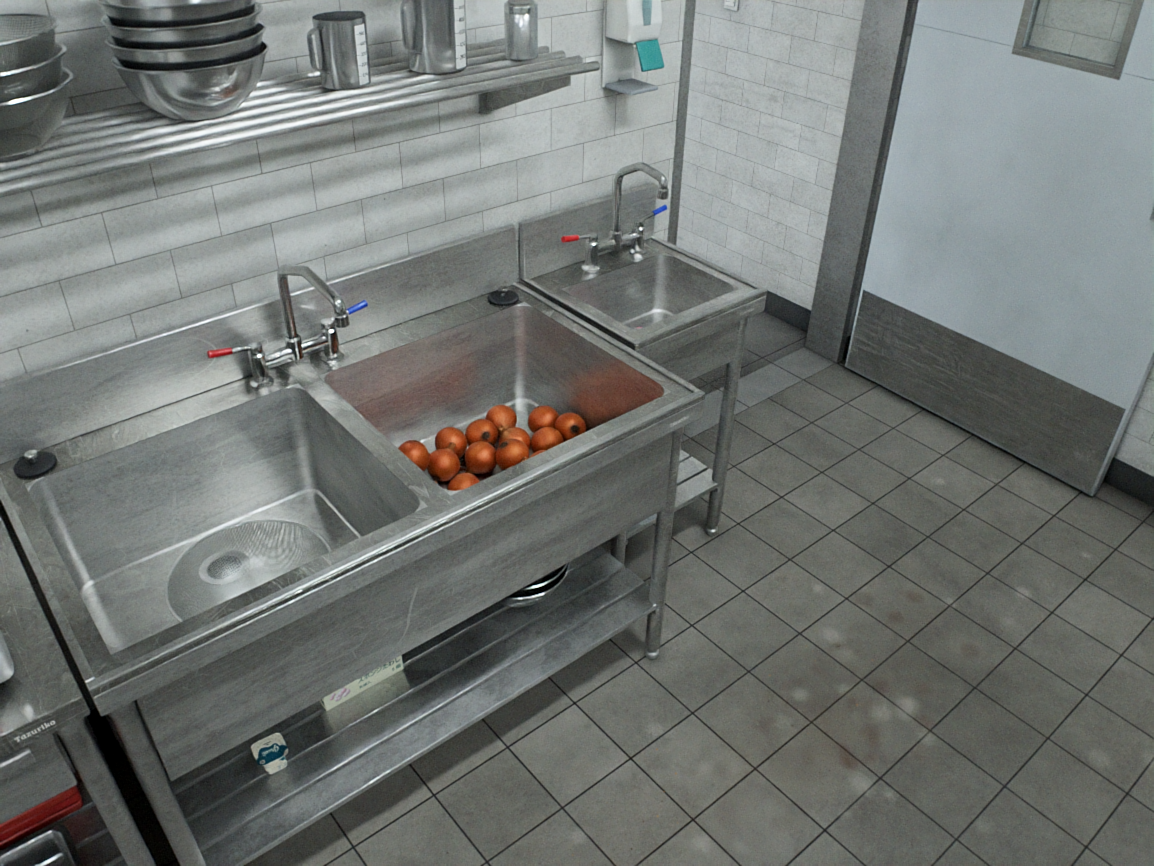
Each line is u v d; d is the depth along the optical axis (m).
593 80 2.136
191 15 1.274
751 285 2.259
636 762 2.072
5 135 1.326
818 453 3.047
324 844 1.891
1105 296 2.608
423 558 1.582
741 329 2.305
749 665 2.308
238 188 1.709
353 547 1.472
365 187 1.882
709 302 2.186
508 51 1.733
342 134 1.795
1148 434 2.772
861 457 3.033
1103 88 2.407
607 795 2.002
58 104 1.327
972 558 2.640
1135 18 2.280
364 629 1.568
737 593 2.515
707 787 2.021
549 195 2.213
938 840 1.917
